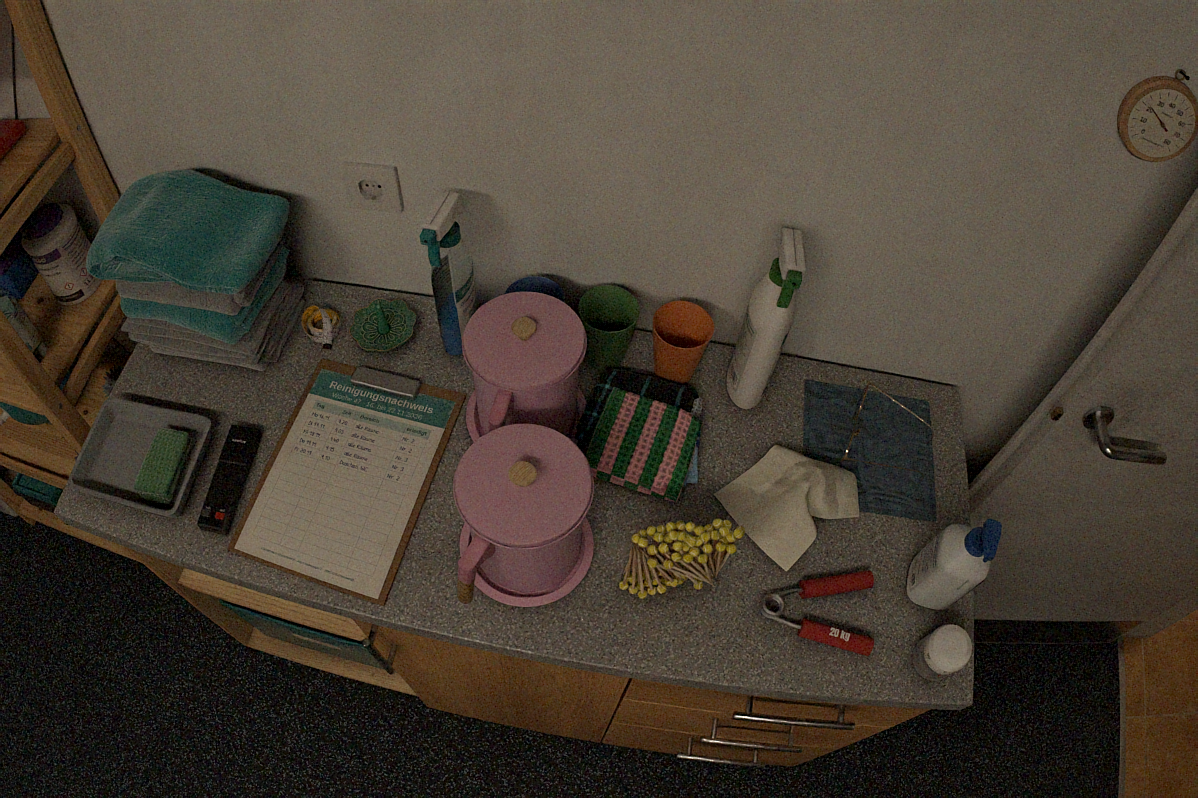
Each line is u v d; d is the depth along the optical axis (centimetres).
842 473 96.2
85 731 149.2
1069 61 63.2
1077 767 149.2
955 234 87.4
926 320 101.2
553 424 95.1
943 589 82.9
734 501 96.7
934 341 104.3
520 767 155.9
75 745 146.5
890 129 77.6
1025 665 167.7
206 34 81.6
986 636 166.6
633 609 88.5
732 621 87.7
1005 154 75.7
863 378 108.9
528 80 82.5
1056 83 65.9
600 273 107.3
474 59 81.2
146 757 148.1
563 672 99.0
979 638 168.2
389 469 97.8
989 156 76.6
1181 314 69.3
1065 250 84.1
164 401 102.9
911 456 101.2
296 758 153.2
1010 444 102.0
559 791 152.9
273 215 96.1
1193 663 162.1
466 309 102.5
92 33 81.8
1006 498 109.3
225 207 94.1
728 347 111.3
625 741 144.9
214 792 145.7
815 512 95.5
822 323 106.5
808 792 152.2
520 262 108.4
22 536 178.5
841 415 104.9
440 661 109.1
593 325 108.1
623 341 102.0
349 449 99.2
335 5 76.9
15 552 175.3
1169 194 71.4
